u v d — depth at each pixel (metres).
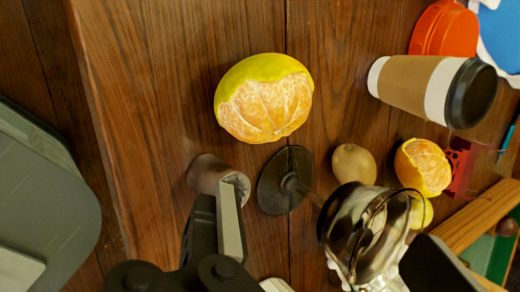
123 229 0.276
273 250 0.377
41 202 0.623
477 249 0.743
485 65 0.302
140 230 0.275
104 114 0.233
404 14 0.389
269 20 0.287
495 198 0.681
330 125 0.371
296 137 0.346
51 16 0.801
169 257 0.299
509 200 0.673
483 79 0.310
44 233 0.642
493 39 0.483
